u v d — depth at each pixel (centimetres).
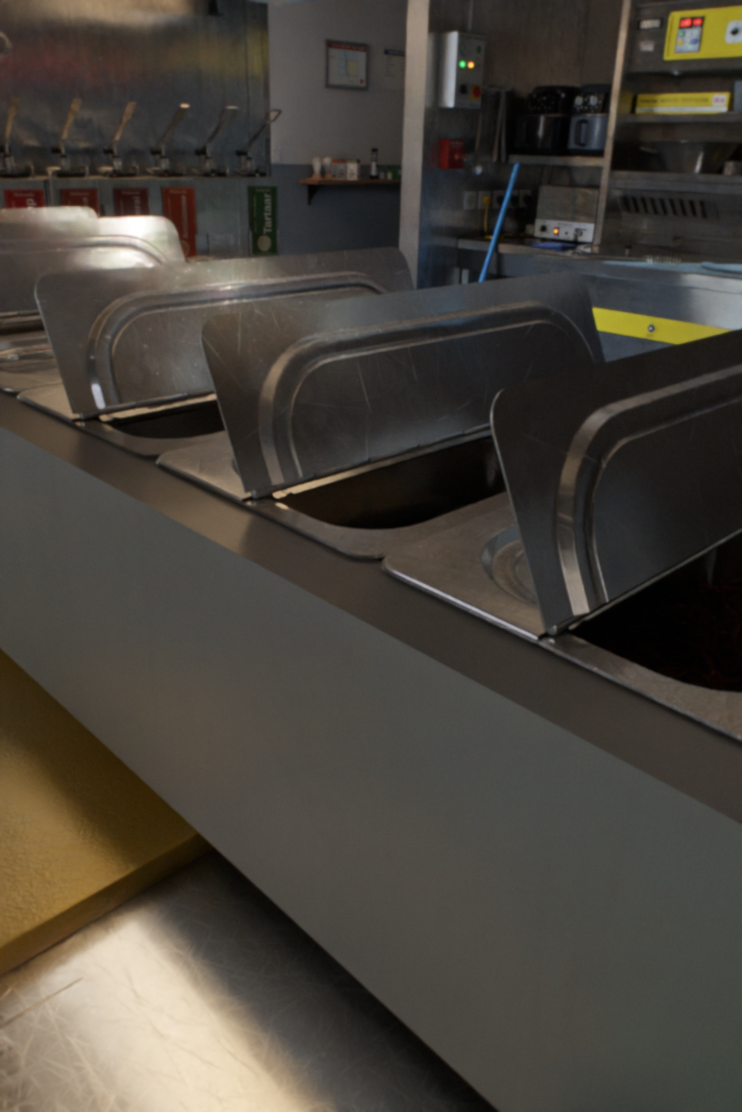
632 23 372.3
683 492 36.7
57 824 55.1
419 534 39.8
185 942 49.6
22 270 84.8
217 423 70.5
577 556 31.7
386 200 559.1
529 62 427.5
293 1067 43.1
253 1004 46.1
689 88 409.1
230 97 324.8
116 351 55.6
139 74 298.9
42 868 51.7
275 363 44.3
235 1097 41.6
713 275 329.2
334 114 510.7
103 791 58.0
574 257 370.0
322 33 487.9
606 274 360.3
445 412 51.1
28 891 50.1
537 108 416.2
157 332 57.6
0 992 46.5
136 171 309.2
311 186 513.1
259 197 323.0
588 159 403.1
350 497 58.1
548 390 32.3
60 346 53.9
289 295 64.9
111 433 52.4
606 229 408.2
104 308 55.9
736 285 323.8
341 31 495.9
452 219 425.7
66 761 60.7
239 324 43.2
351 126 521.8
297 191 510.2
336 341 46.3
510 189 408.5
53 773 59.5
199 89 315.5
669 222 397.7
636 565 34.0
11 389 60.7
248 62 325.2
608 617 49.8
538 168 457.4
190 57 309.4
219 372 42.2
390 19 516.4
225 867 54.8
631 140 399.3
